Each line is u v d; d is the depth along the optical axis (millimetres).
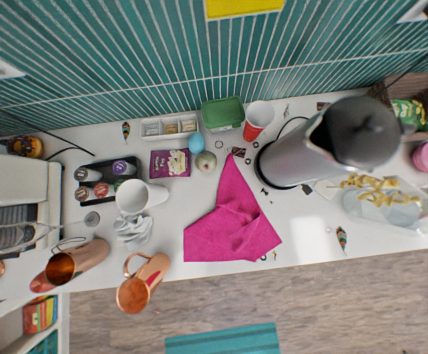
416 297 1098
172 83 289
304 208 343
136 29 189
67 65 224
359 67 310
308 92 377
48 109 315
